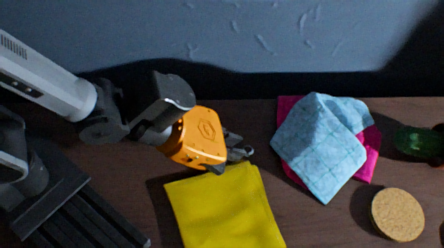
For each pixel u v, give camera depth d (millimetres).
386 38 890
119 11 753
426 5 807
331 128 756
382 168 792
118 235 640
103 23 777
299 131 767
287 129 782
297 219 724
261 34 843
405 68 1001
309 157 740
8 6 721
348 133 752
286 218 723
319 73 989
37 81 422
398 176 787
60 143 748
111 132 528
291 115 794
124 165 740
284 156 757
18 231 622
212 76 962
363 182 771
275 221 718
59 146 745
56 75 453
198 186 725
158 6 750
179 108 536
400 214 736
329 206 742
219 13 779
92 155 743
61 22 766
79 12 747
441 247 727
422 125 851
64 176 671
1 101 982
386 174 786
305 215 729
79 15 754
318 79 1012
